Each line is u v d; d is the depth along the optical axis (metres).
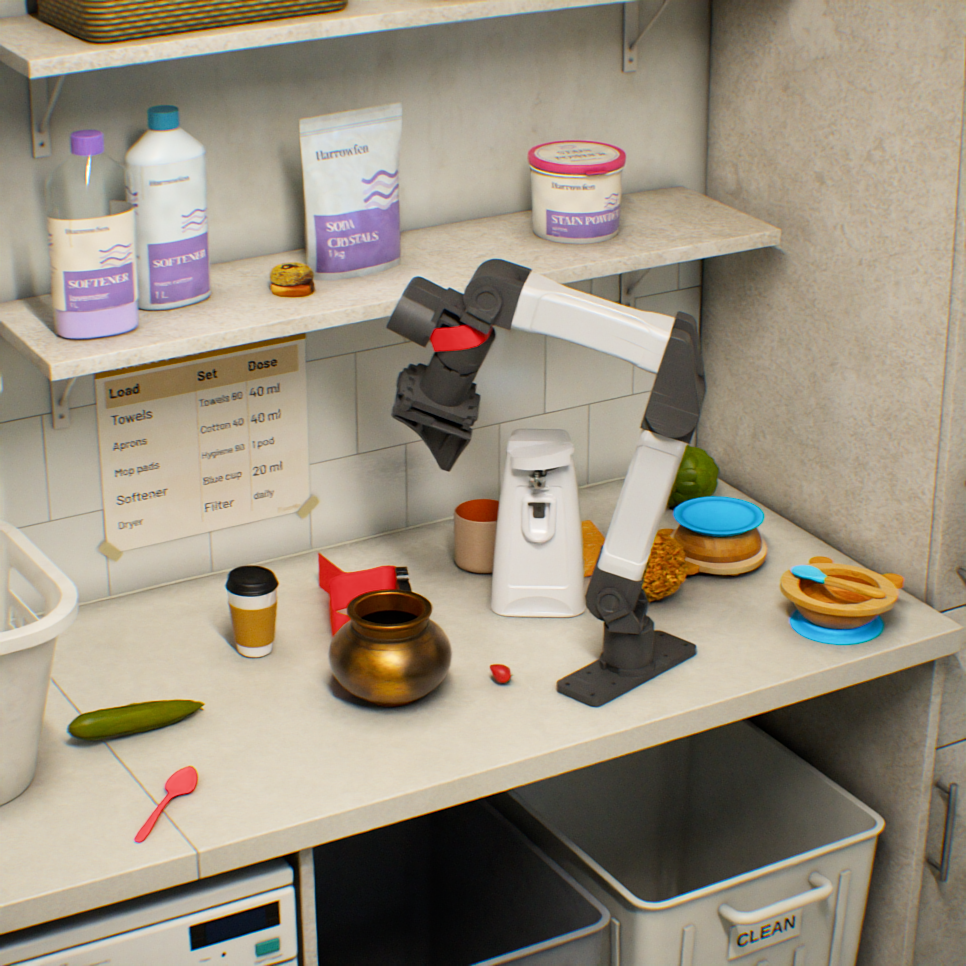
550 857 3.227
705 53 3.299
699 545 3.180
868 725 3.247
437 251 3.067
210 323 2.815
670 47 3.266
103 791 2.666
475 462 3.345
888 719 3.203
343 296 2.904
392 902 3.440
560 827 3.556
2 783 2.614
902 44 2.918
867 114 3.011
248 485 3.166
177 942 2.601
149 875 2.530
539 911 3.155
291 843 2.612
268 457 3.167
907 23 2.900
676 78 3.290
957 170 2.878
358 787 2.678
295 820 2.612
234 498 3.163
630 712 2.839
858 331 3.127
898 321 3.047
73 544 3.066
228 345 2.800
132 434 3.050
